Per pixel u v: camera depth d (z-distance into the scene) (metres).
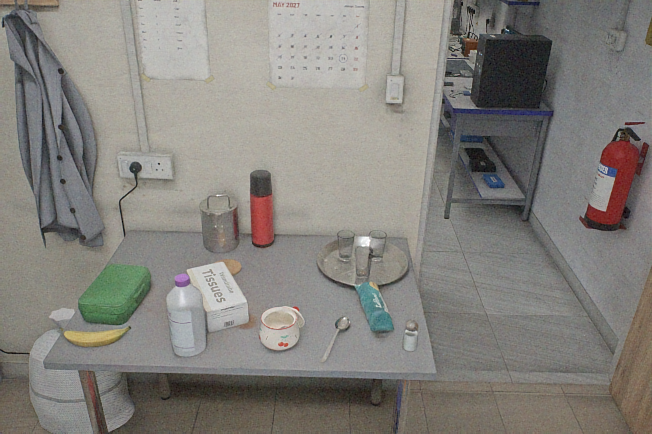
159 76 1.778
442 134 4.855
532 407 2.317
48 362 1.430
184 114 1.836
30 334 2.277
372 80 1.775
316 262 1.874
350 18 1.688
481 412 2.287
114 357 1.451
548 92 3.478
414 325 1.460
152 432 2.162
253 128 1.855
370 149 1.883
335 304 1.673
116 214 2.013
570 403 2.341
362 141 1.871
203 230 1.893
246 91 1.797
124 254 1.891
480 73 3.330
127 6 1.669
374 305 1.563
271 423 2.215
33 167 1.729
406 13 1.680
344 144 1.877
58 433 2.095
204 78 1.779
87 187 1.867
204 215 1.853
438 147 4.957
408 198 1.967
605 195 2.437
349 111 1.823
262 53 1.741
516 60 3.276
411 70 1.759
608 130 2.716
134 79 1.771
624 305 2.528
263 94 1.801
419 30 1.702
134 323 1.574
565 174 3.197
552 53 3.430
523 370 2.508
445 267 3.243
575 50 3.106
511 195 3.739
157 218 2.018
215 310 1.519
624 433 2.207
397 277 1.784
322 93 1.797
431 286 3.071
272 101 1.811
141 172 1.898
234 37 1.720
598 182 2.451
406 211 1.990
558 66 3.334
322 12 1.681
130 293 1.580
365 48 1.729
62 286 2.163
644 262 2.378
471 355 2.587
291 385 2.380
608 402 2.350
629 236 2.502
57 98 1.664
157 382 2.383
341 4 1.670
